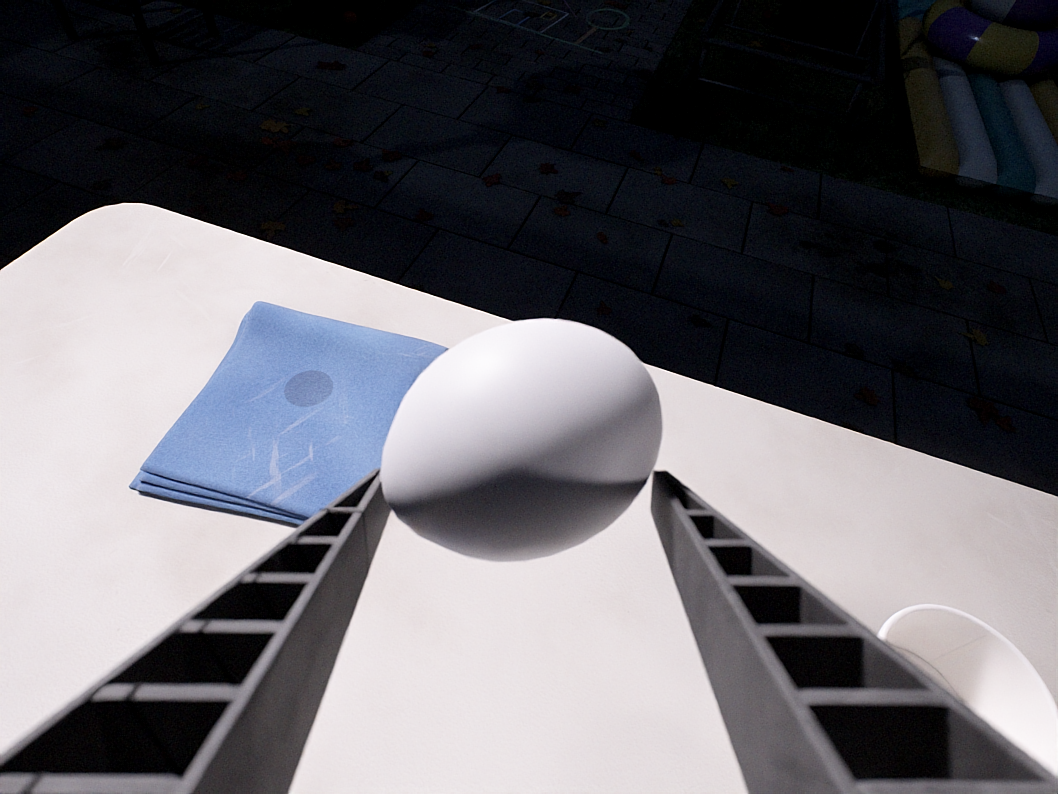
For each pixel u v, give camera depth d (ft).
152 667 0.294
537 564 1.241
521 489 0.426
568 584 1.220
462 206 6.021
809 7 10.634
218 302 1.631
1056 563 1.345
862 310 5.534
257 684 0.269
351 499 0.481
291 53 7.810
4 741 0.976
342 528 0.449
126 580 1.152
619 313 5.228
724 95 7.896
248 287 1.677
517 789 0.994
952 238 6.451
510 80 7.849
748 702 0.306
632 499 0.488
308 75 7.473
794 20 10.162
